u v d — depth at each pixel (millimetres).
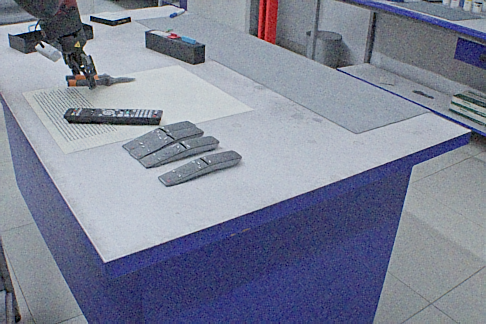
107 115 1124
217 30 1937
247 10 3582
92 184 906
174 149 1003
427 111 1294
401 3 2727
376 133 1159
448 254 1968
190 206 860
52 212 1522
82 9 3749
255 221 869
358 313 1456
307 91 1377
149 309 941
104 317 1258
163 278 927
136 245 758
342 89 1406
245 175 961
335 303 1346
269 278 1119
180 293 972
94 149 1027
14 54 1597
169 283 942
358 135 1145
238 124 1167
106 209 838
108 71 1465
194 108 1237
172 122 1159
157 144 1024
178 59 1585
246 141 1091
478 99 2850
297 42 4364
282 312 1211
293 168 994
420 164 2652
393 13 2710
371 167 1012
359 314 1463
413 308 1693
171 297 962
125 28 1928
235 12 3691
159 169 967
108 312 1200
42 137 1065
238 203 875
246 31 3656
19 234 1958
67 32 1206
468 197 2369
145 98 1283
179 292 969
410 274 1855
